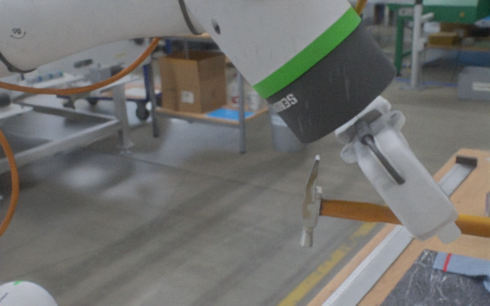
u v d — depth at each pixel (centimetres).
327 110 47.3
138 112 503.6
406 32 891.0
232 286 259.7
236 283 261.8
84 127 492.1
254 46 46.8
